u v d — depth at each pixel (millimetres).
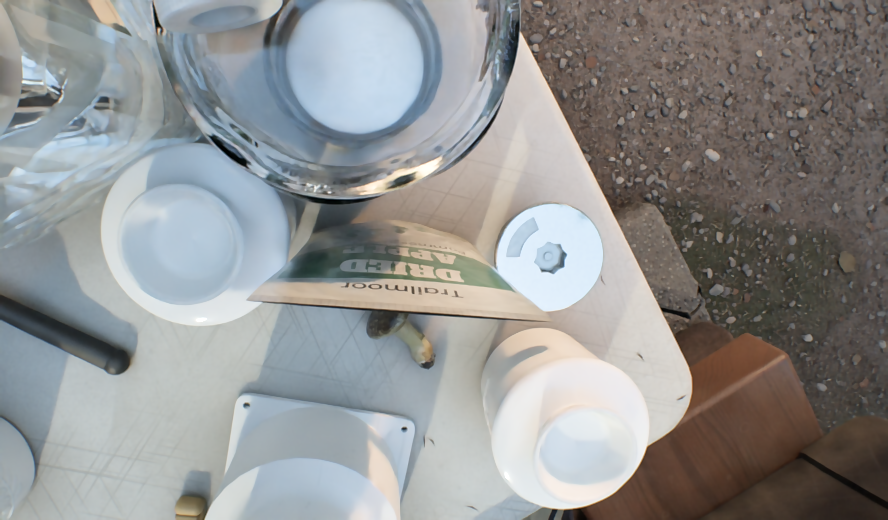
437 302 247
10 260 379
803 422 668
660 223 1141
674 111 1199
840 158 1255
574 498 330
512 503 446
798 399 662
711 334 1112
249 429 409
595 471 343
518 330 423
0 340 387
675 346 439
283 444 359
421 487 436
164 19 192
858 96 1236
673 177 1223
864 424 648
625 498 660
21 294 383
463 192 402
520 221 343
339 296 242
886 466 581
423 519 440
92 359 379
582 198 412
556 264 356
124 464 410
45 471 405
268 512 329
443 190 401
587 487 337
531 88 395
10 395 393
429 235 345
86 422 402
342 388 417
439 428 429
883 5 1207
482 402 429
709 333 1119
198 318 311
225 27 220
